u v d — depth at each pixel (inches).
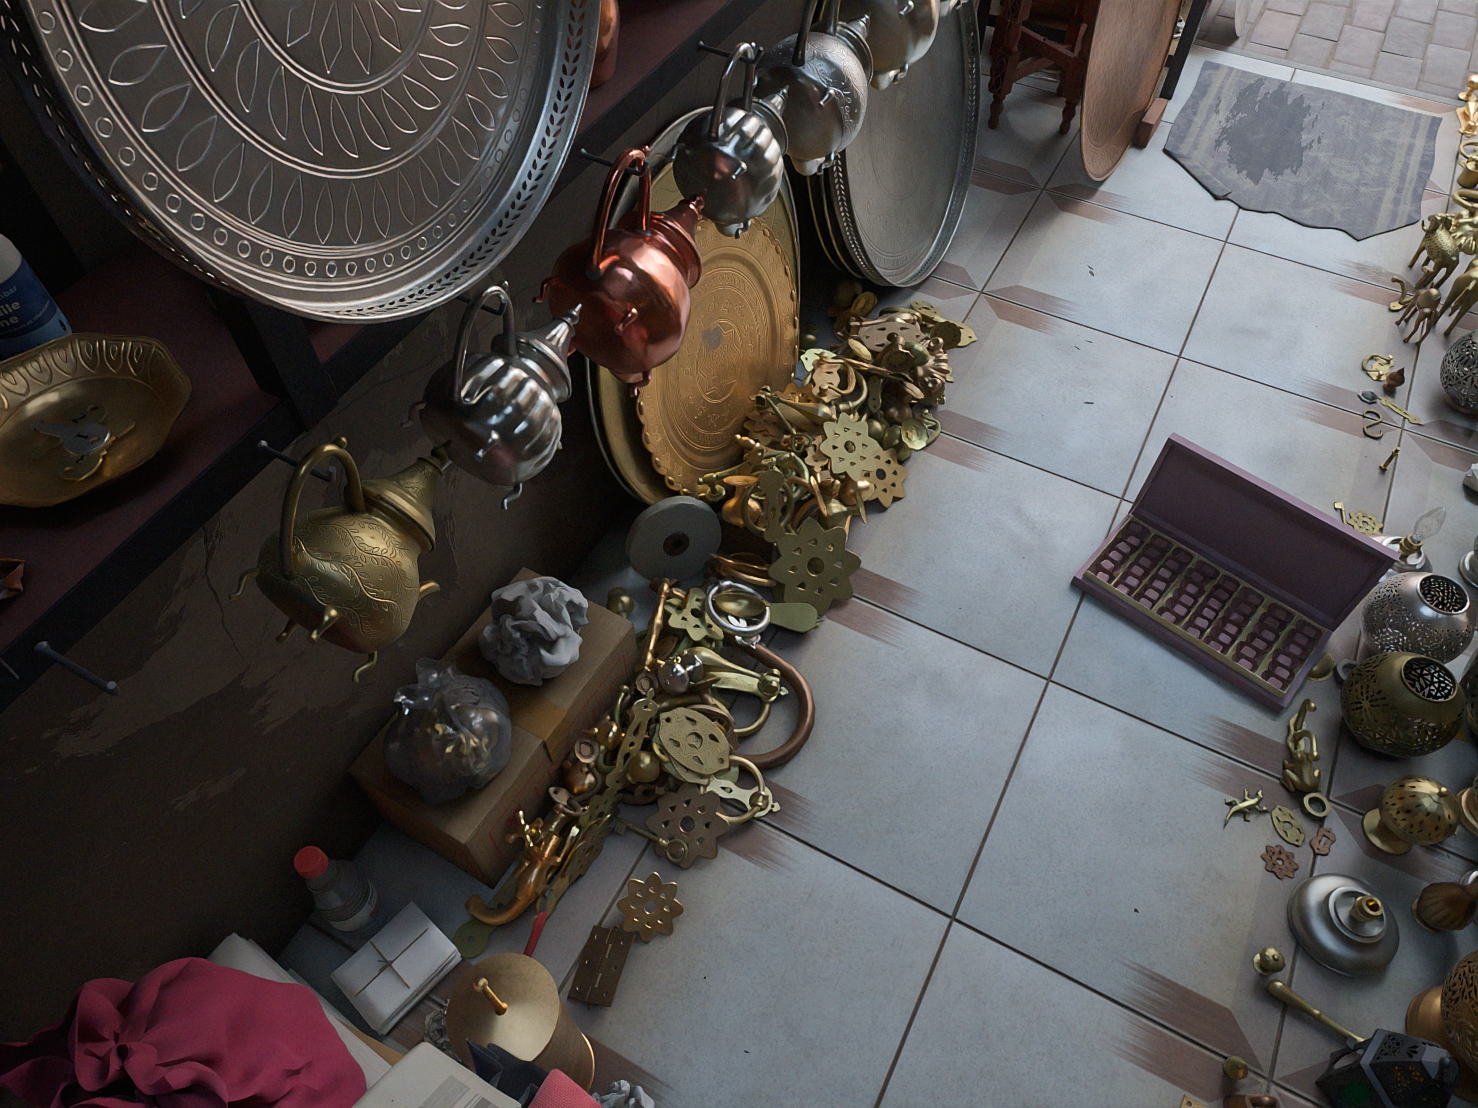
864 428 65.09
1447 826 49.93
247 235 18.55
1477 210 82.93
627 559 64.85
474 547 52.15
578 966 50.03
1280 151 91.38
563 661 50.14
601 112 32.42
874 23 45.56
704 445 63.98
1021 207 86.80
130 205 15.76
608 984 49.06
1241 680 58.66
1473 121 92.95
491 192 23.83
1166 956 50.34
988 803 55.08
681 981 49.70
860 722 57.98
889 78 49.48
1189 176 89.44
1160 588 62.15
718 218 38.67
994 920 51.39
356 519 26.02
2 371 24.13
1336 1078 45.39
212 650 38.03
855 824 54.40
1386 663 54.09
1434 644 60.96
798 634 61.48
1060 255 82.94
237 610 38.40
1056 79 99.06
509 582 57.05
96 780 35.41
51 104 14.48
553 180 23.95
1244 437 70.97
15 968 35.44
